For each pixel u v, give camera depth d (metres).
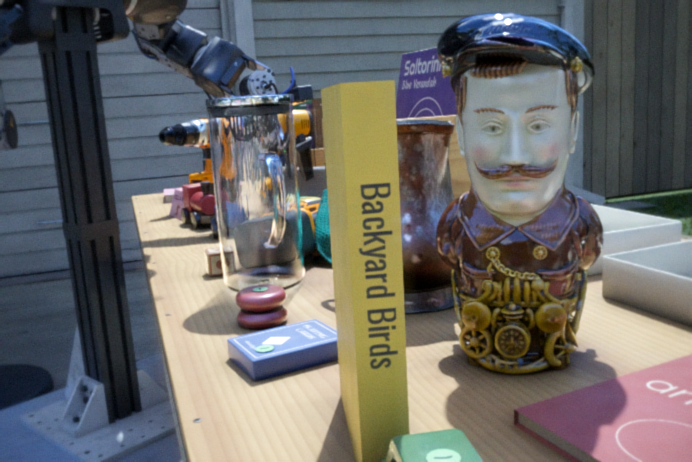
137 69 4.185
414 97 1.363
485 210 0.545
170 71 4.253
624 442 0.405
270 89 1.236
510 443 0.435
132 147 4.253
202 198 1.264
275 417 0.492
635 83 5.488
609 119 5.460
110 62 4.126
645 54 5.474
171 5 1.051
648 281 0.662
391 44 4.477
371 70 4.466
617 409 0.447
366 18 4.396
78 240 1.003
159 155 4.316
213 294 0.826
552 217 0.530
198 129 1.511
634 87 5.499
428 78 1.308
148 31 1.190
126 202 4.298
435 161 0.702
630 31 5.386
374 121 0.340
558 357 0.537
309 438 0.458
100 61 4.106
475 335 0.550
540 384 0.520
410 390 0.524
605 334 0.616
